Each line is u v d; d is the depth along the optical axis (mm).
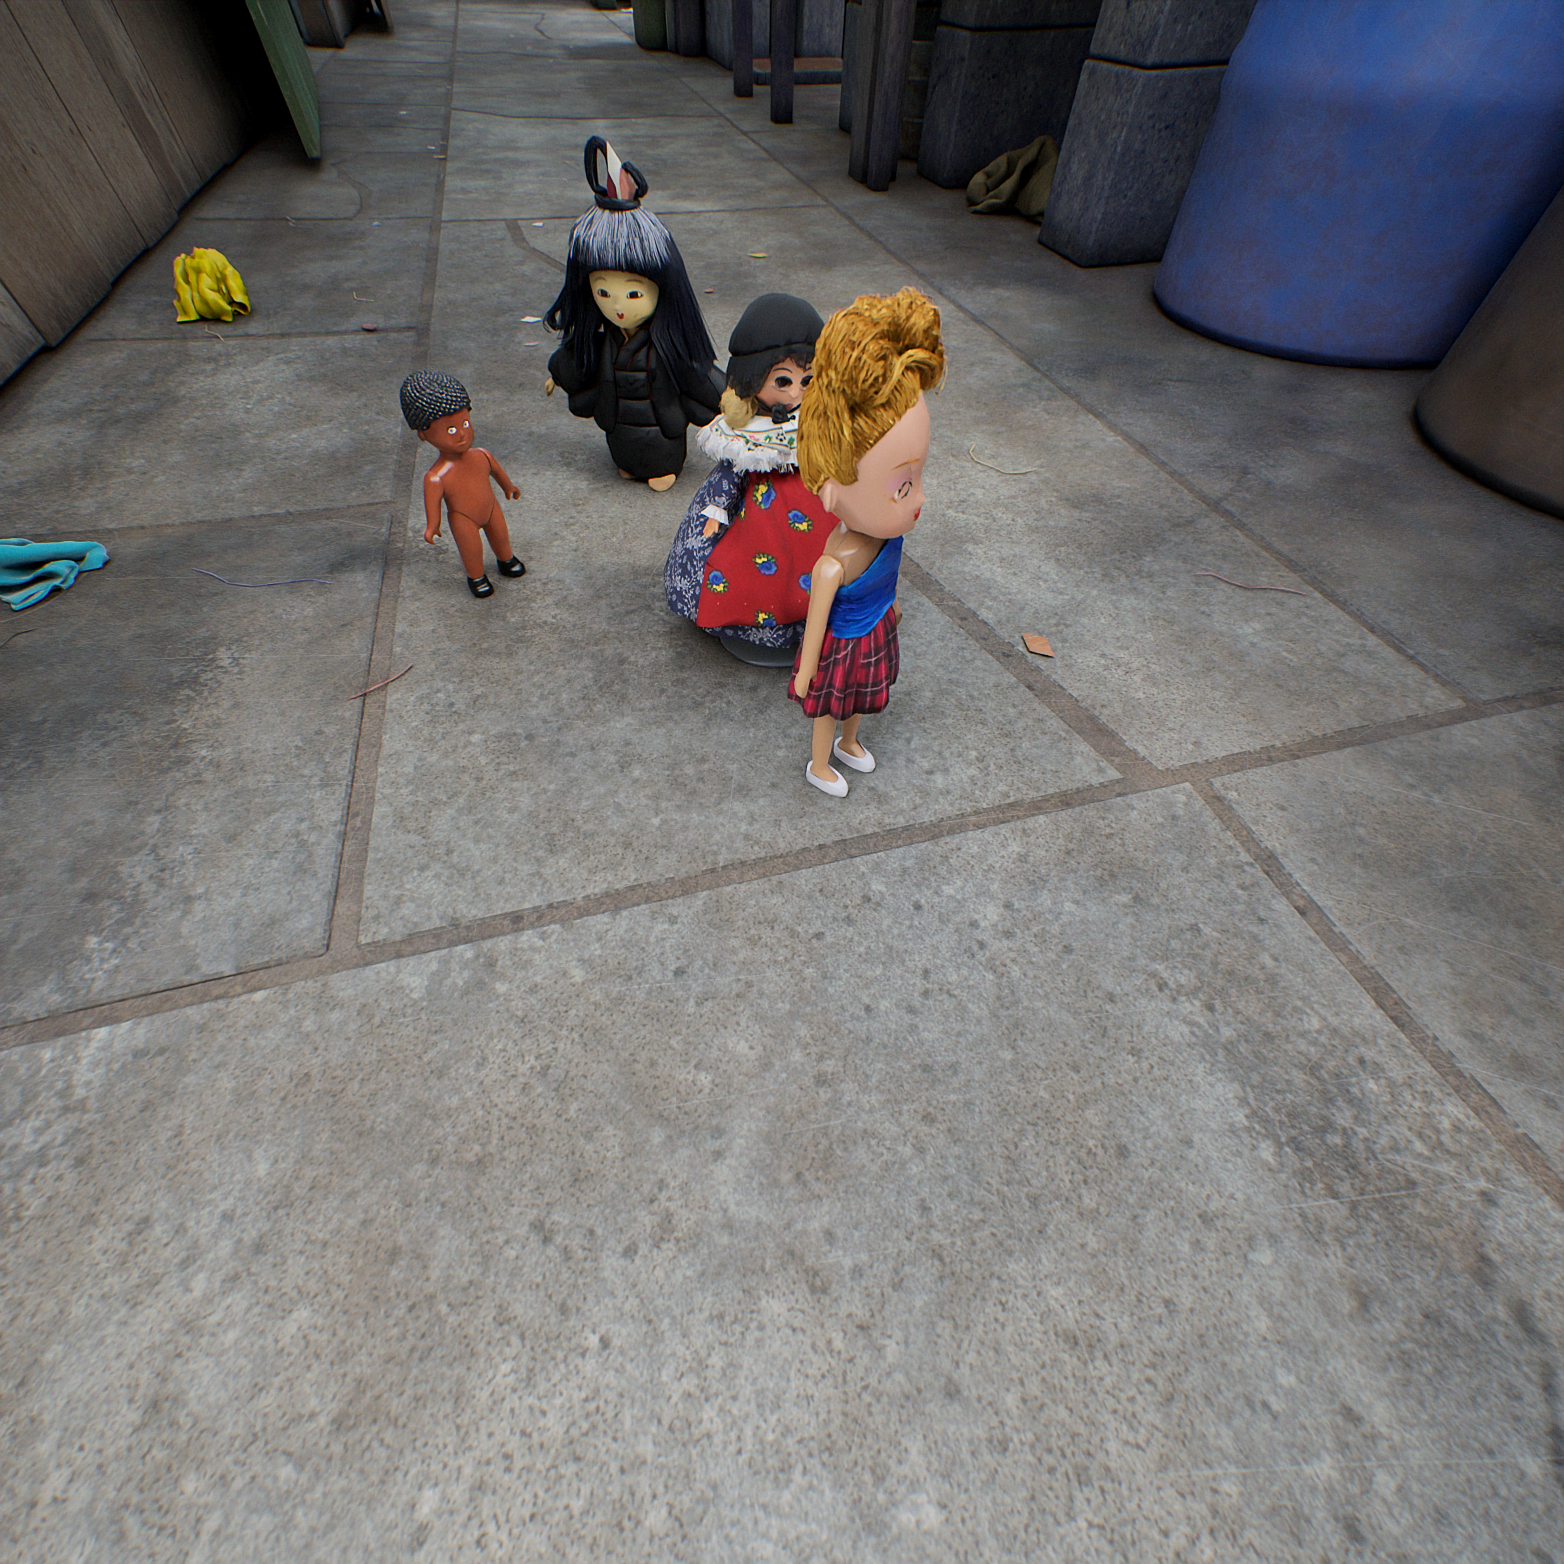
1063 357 878
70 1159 295
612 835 402
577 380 606
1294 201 793
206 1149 296
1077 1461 241
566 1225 280
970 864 393
